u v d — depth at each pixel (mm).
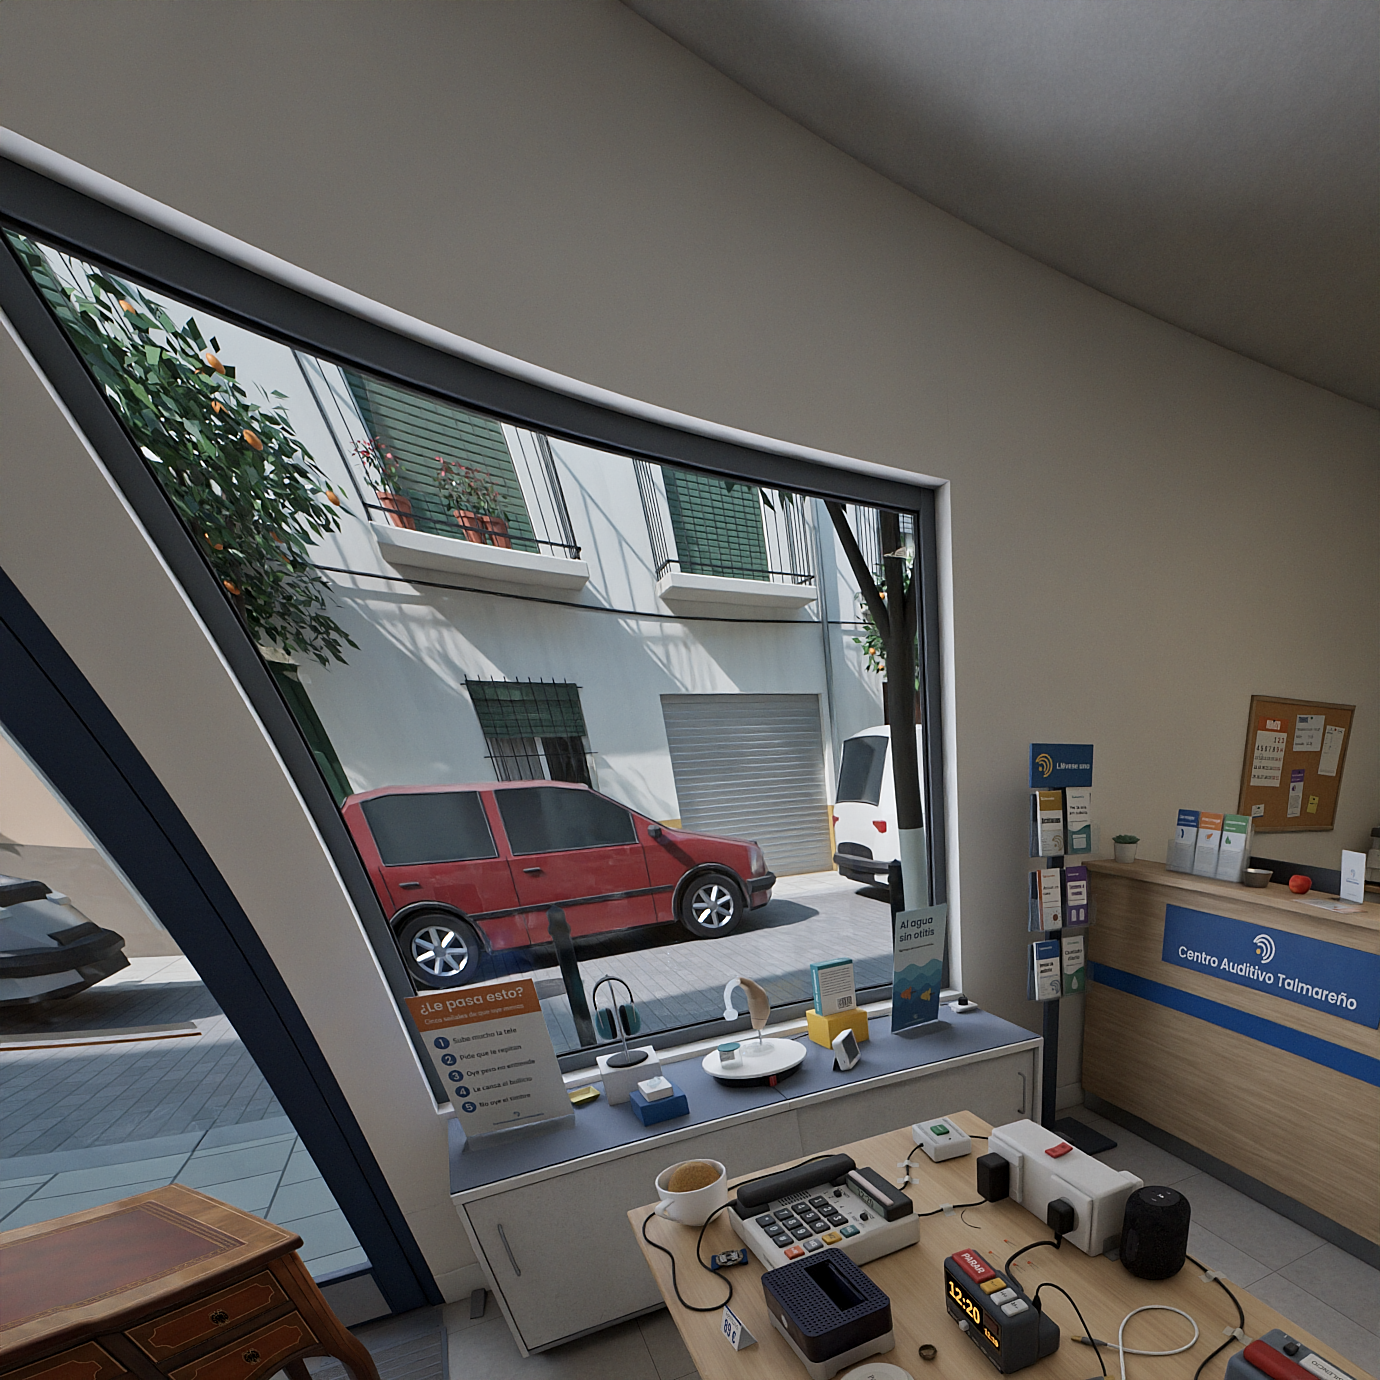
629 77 1503
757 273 1669
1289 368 2422
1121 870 2710
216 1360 1206
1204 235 1897
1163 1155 3109
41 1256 1206
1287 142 1703
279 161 1354
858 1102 2289
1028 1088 2642
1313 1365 803
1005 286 1925
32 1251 1218
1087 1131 3249
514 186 1470
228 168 1337
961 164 1702
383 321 1481
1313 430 2594
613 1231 2006
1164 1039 2904
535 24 1437
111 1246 1230
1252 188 1791
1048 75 1548
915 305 1838
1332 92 1623
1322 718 3249
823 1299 882
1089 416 2163
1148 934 2787
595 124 1497
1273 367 2411
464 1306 2309
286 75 1339
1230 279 2036
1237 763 3122
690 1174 1101
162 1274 1160
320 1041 1835
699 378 1679
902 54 1515
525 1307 1952
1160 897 2674
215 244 1378
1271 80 1588
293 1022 1789
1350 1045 2240
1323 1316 2248
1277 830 3417
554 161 1485
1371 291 2128
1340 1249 2541
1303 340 2294
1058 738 2617
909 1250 1084
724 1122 2044
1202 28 1497
